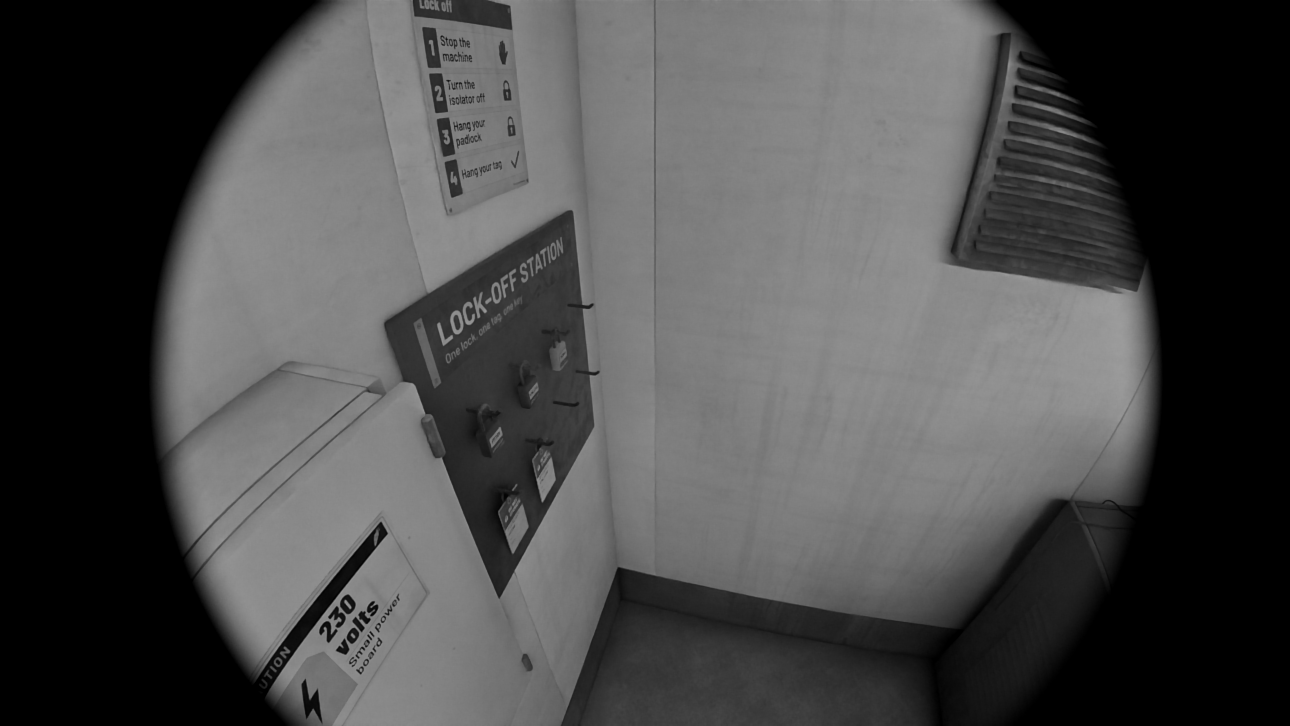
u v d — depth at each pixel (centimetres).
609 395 123.1
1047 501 106.5
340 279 39.2
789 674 156.5
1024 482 105.3
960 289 85.1
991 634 118.2
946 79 66.7
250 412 28.8
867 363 99.2
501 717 52.0
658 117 82.1
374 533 29.4
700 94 78.2
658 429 125.6
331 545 25.8
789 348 102.0
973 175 73.0
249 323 31.1
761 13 68.6
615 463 137.8
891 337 94.4
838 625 157.5
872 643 159.6
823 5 65.7
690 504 139.7
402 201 45.5
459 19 46.8
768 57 72.2
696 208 89.9
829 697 148.7
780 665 159.4
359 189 39.5
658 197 90.5
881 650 161.1
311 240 35.5
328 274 37.9
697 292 99.9
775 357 104.1
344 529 26.8
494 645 48.7
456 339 55.9
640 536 155.5
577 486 112.6
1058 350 85.7
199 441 26.0
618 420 127.5
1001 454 102.8
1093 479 99.3
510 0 55.7
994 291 83.4
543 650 103.5
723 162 83.9
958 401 98.3
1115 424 90.0
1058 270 73.4
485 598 45.8
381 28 37.2
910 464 111.2
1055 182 66.0
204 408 28.1
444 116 48.3
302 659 23.4
